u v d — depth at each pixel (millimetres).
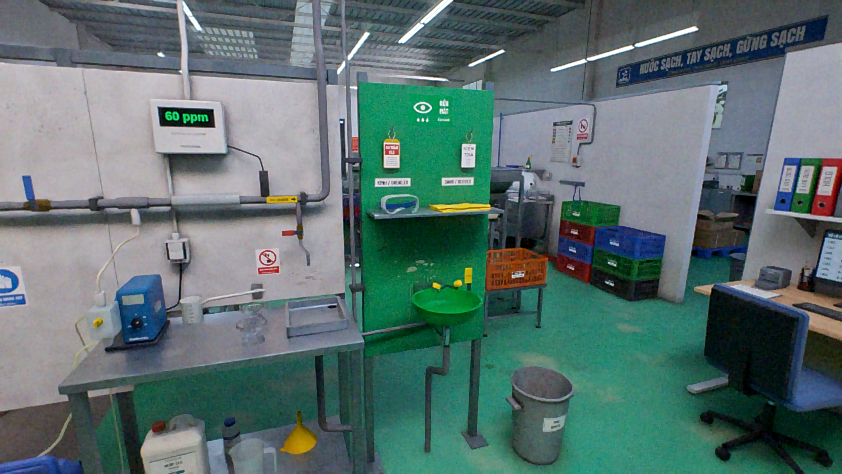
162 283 1498
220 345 1330
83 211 1369
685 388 2671
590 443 2153
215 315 1570
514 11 12675
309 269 1674
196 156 1447
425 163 1747
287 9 12876
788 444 2163
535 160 6337
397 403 2477
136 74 1338
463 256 1911
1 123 1249
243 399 2499
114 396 2514
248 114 1475
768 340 1802
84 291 1419
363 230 1717
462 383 2699
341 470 1548
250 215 1551
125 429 1574
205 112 1369
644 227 4497
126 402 1555
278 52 18540
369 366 1879
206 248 1523
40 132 1286
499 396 2560
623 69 10836
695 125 3875
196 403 2454
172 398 2501
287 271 1645
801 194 2284
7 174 1280
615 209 4742
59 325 1415
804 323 1679
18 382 1410
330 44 17044
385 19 13741
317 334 1418
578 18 12305
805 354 2415
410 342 1913
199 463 1416
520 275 3359
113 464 1973
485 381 2726
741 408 2467
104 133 1342
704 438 2201
